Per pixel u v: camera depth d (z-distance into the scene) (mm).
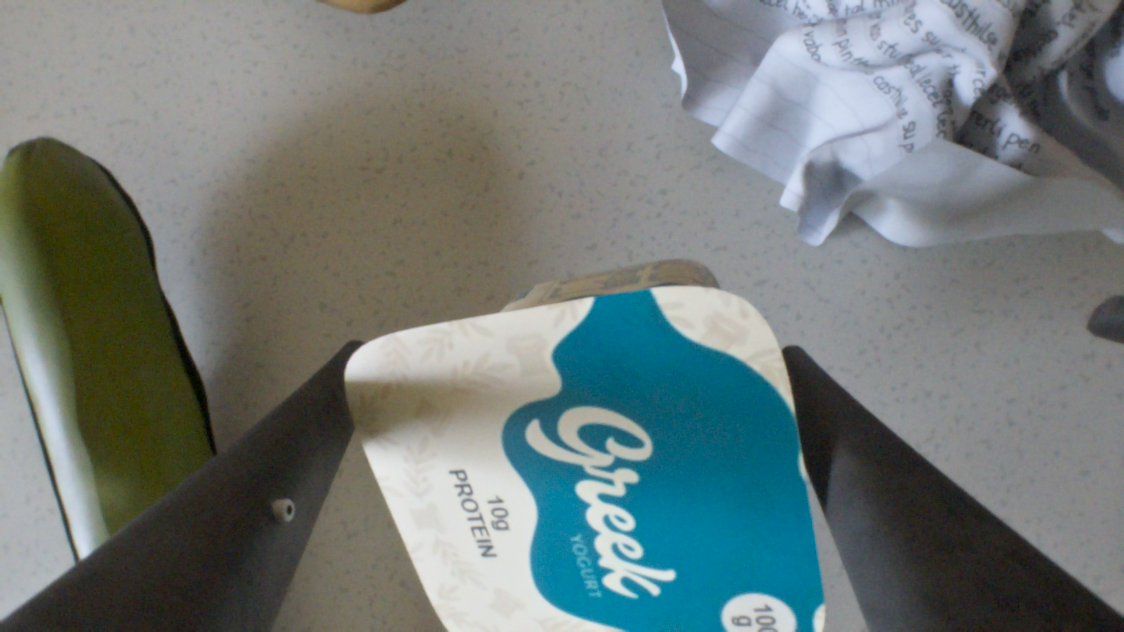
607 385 90
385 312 187
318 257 189
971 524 73
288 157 191
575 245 187
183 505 76
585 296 118
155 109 194
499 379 94
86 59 196
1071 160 154
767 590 97
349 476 183
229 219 190
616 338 87
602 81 190
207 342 188
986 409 179
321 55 194
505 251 187
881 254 184
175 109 194
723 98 186
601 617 107
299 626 180
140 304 159
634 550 100
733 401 86
